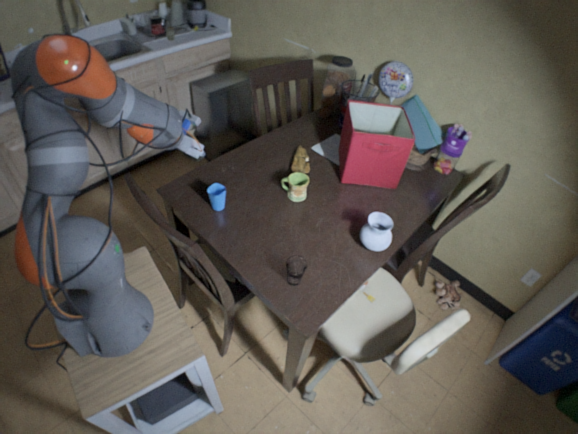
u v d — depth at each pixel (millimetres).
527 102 1332
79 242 675
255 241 1302
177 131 1034
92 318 808
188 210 1390
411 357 943
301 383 1641
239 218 1379
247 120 2767
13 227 2141
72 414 1416
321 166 1650
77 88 668
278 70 1923
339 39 1880
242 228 1343
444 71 1544
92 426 1393
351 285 1191
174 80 2401
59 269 655
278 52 2273
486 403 1579
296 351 1220
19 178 1927
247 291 1491
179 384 1367
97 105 758
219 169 1585
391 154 1429
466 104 1544
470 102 1525
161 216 1375
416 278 2133
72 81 644
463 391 1628
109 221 776
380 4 1600
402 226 1406
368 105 1564
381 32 1677
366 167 1493
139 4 2448
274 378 1650
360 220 1415
